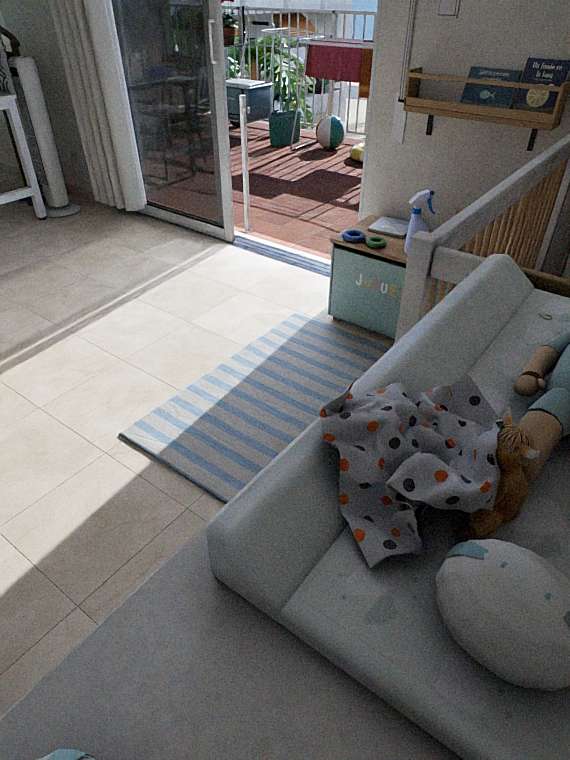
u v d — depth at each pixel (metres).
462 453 0.455
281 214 3.697
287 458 0.465
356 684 0.385
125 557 1.490
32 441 1.862
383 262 2.196
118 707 0.371
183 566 0.461
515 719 0.336
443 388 0.543
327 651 0.384
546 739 0.327
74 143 3.704
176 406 2.006
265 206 3.827
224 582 0.439
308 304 2.667
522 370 0.590
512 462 0.414
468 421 0.505
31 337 2.403
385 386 0.549
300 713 0.369
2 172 4.457
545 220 1.872
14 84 3.115
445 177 2.258
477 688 0.350
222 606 0.432
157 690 0.380
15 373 2.182
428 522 0.458
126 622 0.421
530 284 0.808
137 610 0.429
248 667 0.394
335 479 0.467
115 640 0.409
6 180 4.280
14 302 2.663
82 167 3.784
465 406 0.527
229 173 3.029
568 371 0.538
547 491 0.487
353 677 0.382
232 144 5.278
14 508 1.625
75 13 2.848
